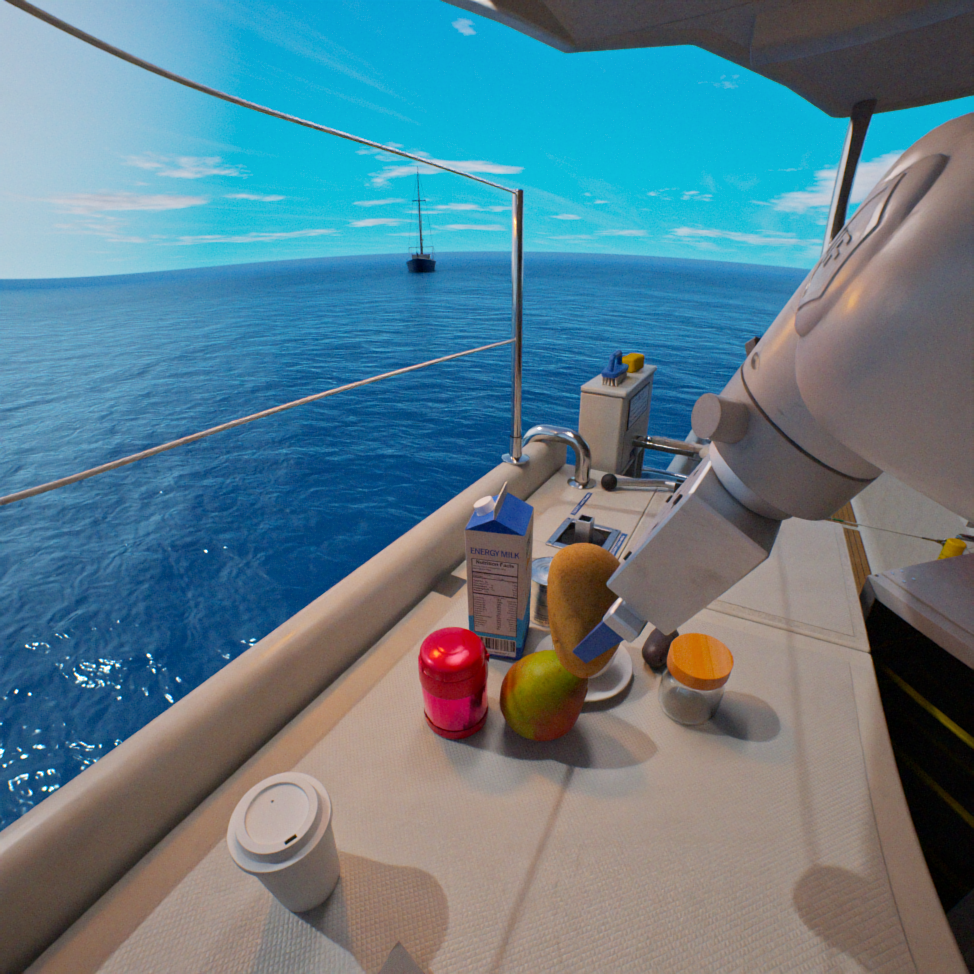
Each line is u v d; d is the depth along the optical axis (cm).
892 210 7.7
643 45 100.0
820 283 9.5
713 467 21.7
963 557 110.5
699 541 21.1
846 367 8.4
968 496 8.8
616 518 113.0
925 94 127.6
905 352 7.3
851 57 106.2
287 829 37.4
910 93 126.5
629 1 85.4
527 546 66.7
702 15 89.7
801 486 17.7
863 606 106.6
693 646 61.3
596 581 32.3
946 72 116.0
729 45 99.9
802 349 10.2
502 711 58.3
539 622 80.0
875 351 7.7
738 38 98.0
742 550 19.9
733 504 20.6
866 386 8.2
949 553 158.2
